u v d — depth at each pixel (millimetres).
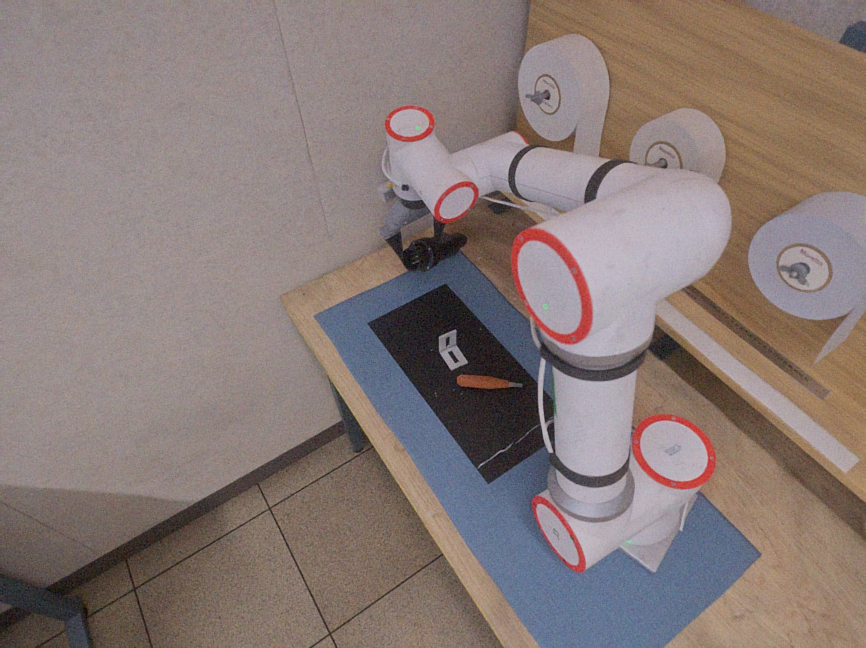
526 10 1145
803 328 901
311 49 942
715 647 822
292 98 982
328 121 1055
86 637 1506
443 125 1229
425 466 1003
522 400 1086
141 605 1597
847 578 878
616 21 934
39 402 1113
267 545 1697
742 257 937
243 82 914
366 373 1130
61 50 746
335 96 1028
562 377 579
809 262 743
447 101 1189
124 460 1376
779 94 764
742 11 755
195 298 1160
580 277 446
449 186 792
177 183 967
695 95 873
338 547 1691
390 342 1178
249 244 1145
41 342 1025
